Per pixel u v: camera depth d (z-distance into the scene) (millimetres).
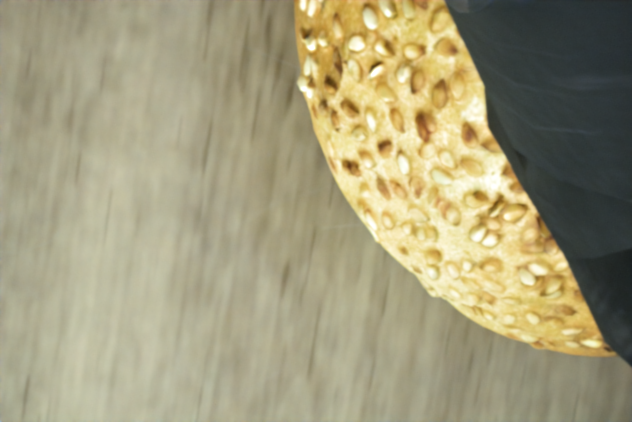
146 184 140
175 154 140
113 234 140
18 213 137
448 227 122
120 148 139
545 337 131
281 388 147
